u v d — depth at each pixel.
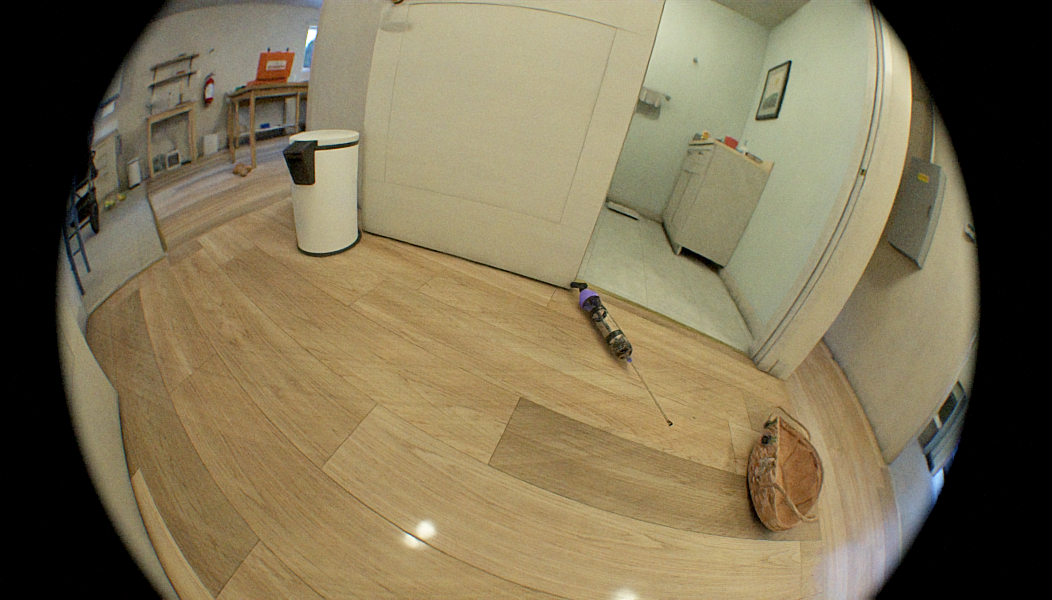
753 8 0.979
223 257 0.744
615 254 1.526
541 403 0.648
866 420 0.774
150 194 1.009
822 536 0.323
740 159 1.366
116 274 0.389
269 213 1.088
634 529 0.425
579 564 0.362
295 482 0.351
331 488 0.372
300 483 0.354
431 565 0.322
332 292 0.773
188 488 0.215
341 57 0.910
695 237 1.745
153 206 0.880
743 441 0.635
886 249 0.875
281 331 0.601
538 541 0.392
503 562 0.352
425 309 0.819
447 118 0.809
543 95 0.726
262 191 1.301
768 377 0.923
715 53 1.533
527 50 0.652
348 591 0.241
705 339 1.042
